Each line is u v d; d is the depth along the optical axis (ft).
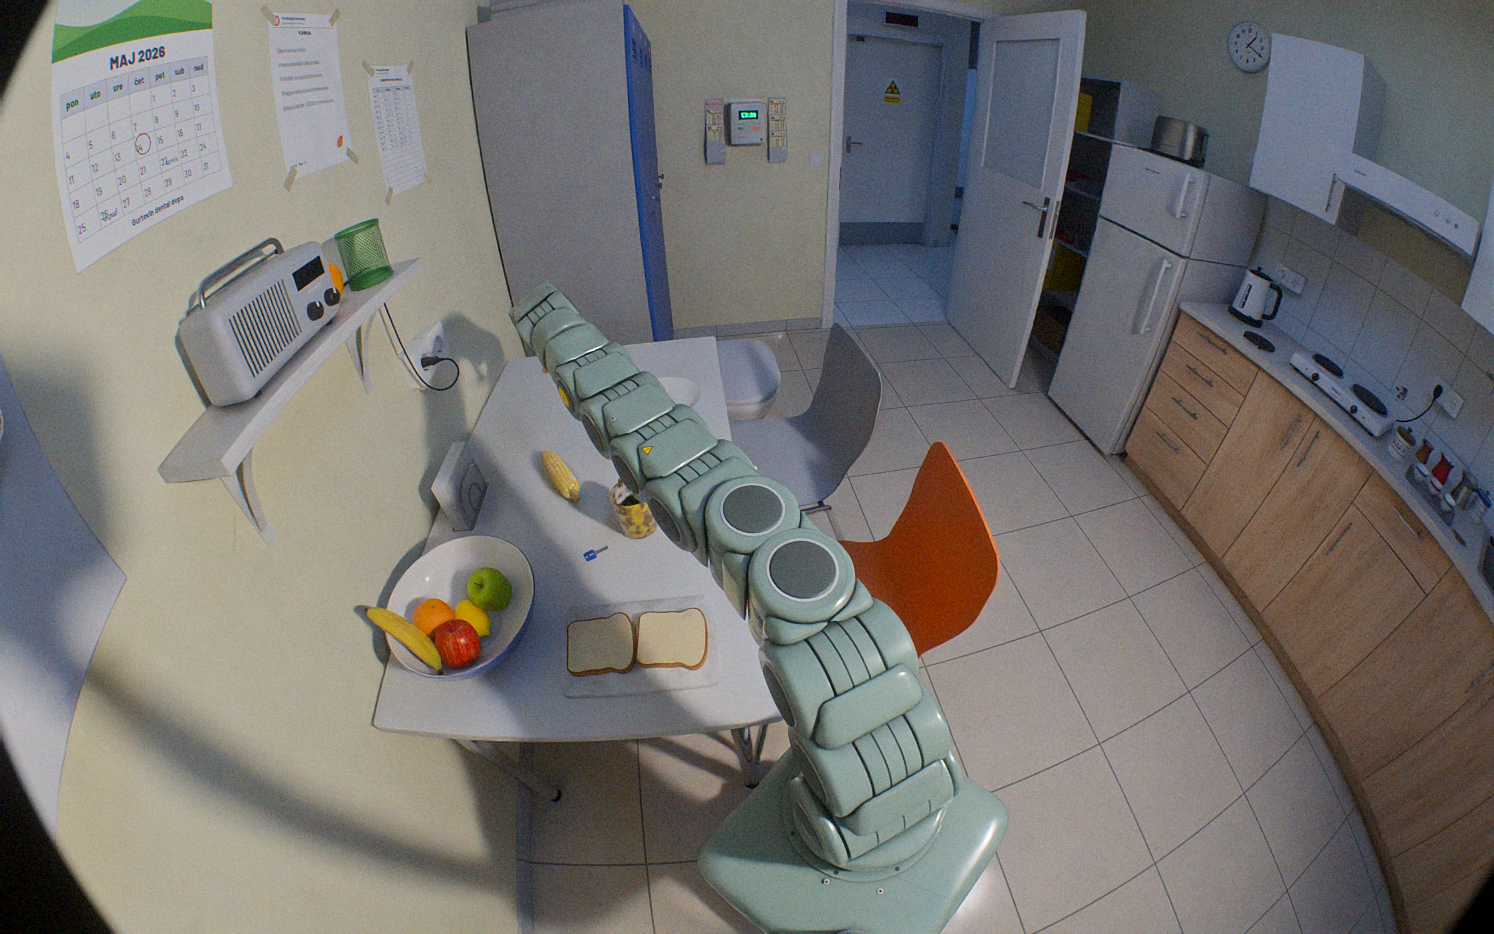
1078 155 8.663
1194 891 2.148
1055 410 8.319
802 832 1.358
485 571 2.392
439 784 2.227
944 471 3.324
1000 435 7.734
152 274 0.784
